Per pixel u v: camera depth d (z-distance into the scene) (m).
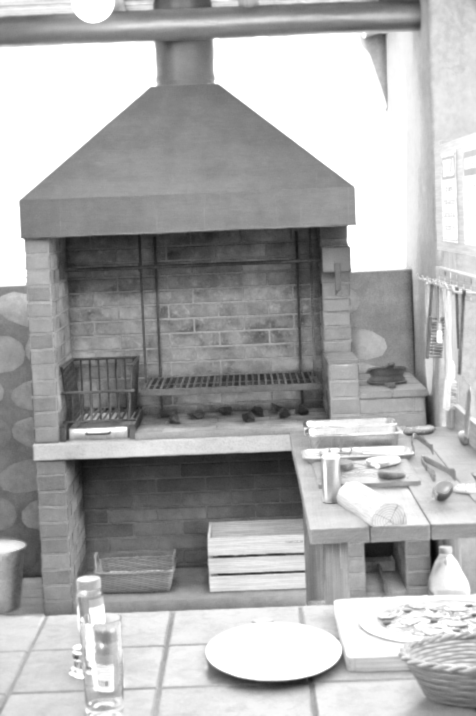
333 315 6.739
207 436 6.415
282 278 6.944
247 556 6.797
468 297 4.704
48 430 6.413
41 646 2.609
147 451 6.397
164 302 6.959
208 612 2.788
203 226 6.288
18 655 2.561
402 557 6.598
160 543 7.066
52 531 6.455
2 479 7.164
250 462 7.027
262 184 6.286
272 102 7.919
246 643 2.543
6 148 7.951
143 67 7.906
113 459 7.030
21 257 8.006
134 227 6.290
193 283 6.948
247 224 6.286
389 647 2.433
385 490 4.347
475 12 6.100
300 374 6.936
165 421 6.750
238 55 7.897
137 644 2.598
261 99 7.918
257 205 6.278
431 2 6.099
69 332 6.927
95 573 6.596
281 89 7.912
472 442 5.038
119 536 7.066
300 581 6.579
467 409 4.537
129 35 6.366
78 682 2.398
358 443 5.039
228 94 6.500
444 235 5.231
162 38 6.387
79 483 6.909
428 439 5.262
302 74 7.904
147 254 6.938
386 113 7.920
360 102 7.916
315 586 5.512
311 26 6.352
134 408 6.813
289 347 6.974
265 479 7.035
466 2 6.096
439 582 4.939
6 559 6.540
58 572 6.472
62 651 2.574
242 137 6.396
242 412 6.938
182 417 6.850
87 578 2.649
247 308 6.958
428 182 6.311
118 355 6.984
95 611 2.631
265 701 2.267
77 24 6.349
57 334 6.488
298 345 6.973
